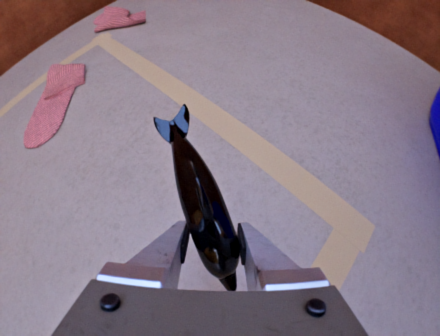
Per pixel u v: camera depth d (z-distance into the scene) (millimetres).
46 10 602
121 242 244
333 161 286
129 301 63
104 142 327
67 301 208
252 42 453
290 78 382
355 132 311
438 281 188
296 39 458
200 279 221
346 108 338
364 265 213
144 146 317
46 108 384
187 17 543
